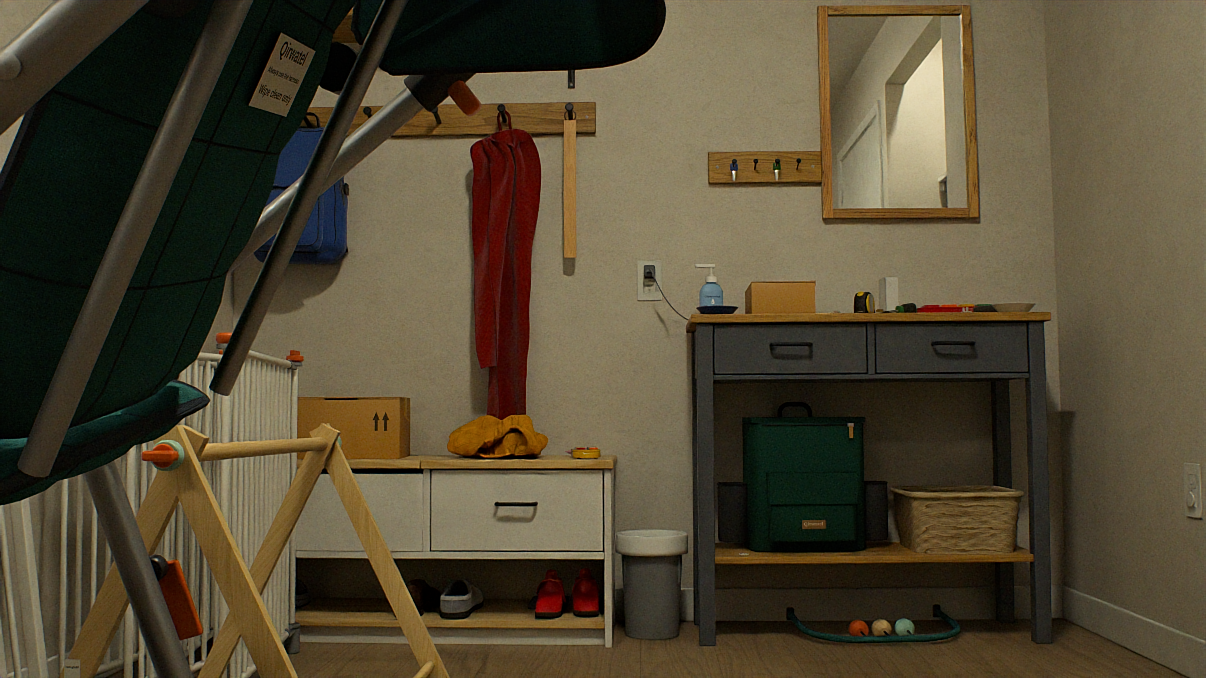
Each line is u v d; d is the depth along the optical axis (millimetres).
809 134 3124
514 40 822
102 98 521
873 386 3064
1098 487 2778
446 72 825
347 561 3050
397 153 3165
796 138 3125
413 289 3133
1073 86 2917
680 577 2806
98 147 526
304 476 1866
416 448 3099
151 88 534
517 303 3057
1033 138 3100
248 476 2144
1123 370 2628
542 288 3120
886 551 2788
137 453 2297
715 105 3141
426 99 881
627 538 2791
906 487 2982
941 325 2728
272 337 3138
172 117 516
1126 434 2612
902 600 3005
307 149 3031
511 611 2833
